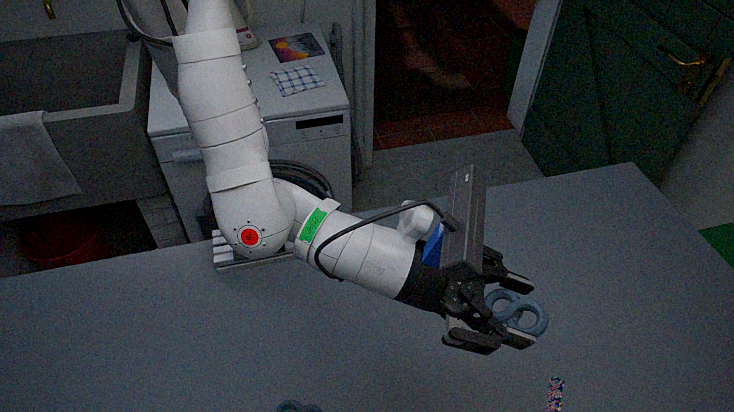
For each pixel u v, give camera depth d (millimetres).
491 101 3008
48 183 1536
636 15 1728
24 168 1461
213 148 480
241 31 1684
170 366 879
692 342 924
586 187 1206
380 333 929
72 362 882
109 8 1726
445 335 532
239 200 490
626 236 1100
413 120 2868
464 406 837
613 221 1130
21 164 1450
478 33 3591
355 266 526
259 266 1031
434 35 3563
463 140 2747
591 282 1014
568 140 2284
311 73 1622
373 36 2046
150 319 943
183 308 961
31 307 958
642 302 982
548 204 1165
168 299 974
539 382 867
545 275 1024
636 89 1810
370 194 2449
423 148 2696
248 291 989
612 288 1004
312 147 1620
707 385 867
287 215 518
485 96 3043
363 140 2364
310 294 986
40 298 972
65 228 2069
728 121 1664
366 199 2425
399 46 3449
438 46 3455
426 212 518
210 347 905
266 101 1531
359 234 529
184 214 1685
